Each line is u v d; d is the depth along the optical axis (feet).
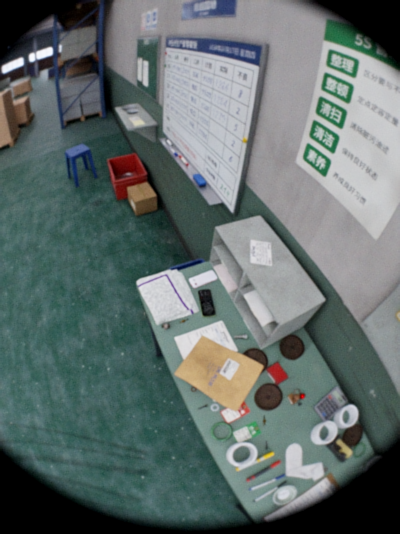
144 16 5.478
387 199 1.771
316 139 2.371
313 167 2.574
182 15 3.632
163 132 6.845
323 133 2.243
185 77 4.539
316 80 1.979
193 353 3.022
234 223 3.622
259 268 3.125
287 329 2.996
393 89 1.209
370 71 1.326
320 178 2.531
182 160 5.744
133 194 8.932
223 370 2.916
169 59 4.917
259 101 2.968
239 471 2.070
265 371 2.982
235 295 3.519
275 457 2.175
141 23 5.930
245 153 3.631
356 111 1.726
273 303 2.808
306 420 2.492
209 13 2.894
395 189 1.649
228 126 3.811
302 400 2.689
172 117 5.908
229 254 3.721
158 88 6.317
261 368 2.956
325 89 1.937
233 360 3.033
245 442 2.343
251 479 1.950
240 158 3.819
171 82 5.271
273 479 1.936
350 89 1.656
